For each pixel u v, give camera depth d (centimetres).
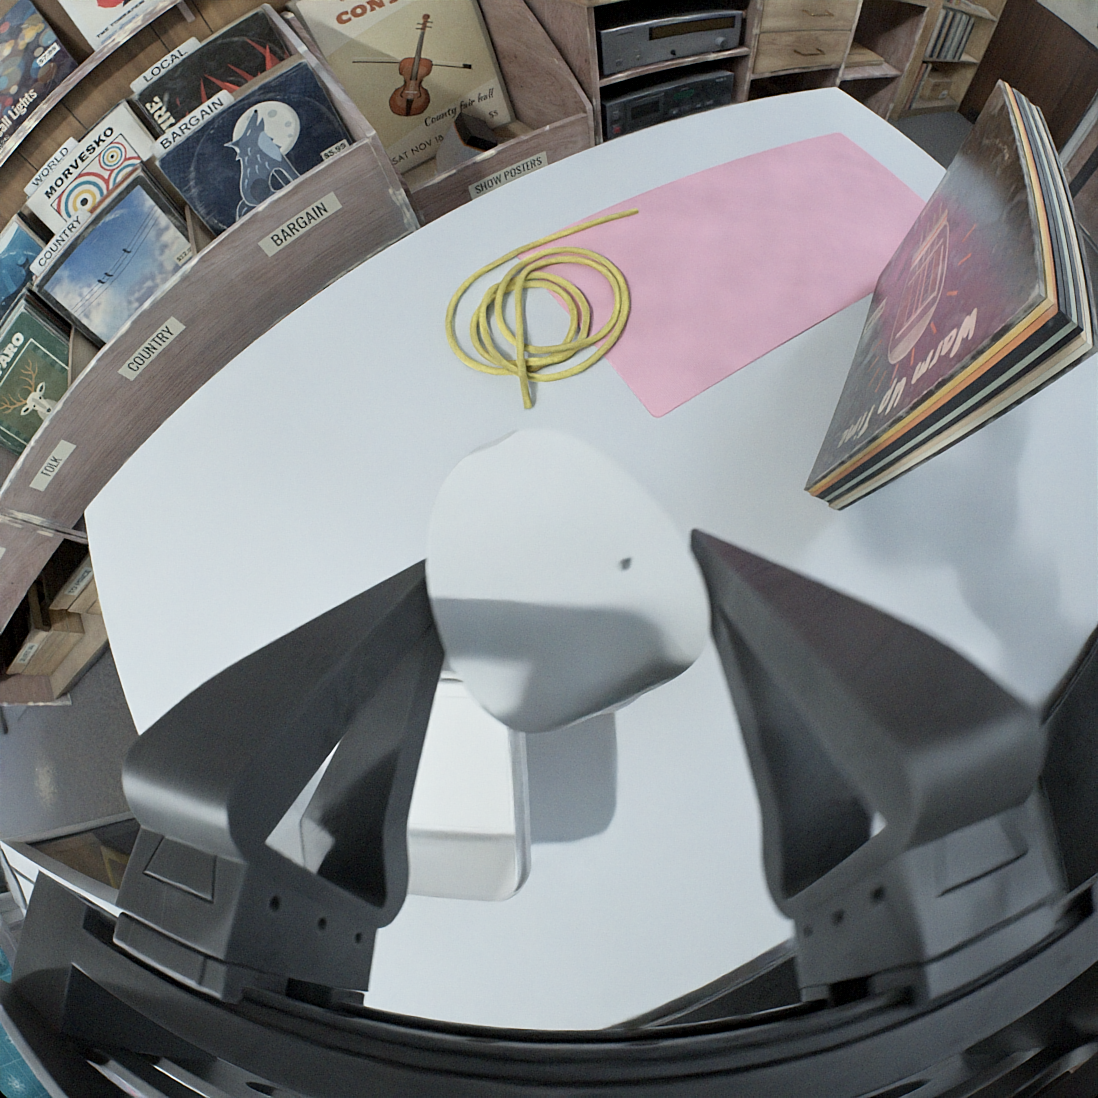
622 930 36.9
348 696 6.4
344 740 8.1
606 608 8.8
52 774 127.3
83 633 125.0
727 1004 30.0
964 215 21.8
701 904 36.6
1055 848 30.3
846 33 74.4
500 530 8.3
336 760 7.9
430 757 41.8
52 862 36.6
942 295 23.5
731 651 8.5
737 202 49.7
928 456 26.8
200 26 45.6
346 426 49.3
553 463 8.3
